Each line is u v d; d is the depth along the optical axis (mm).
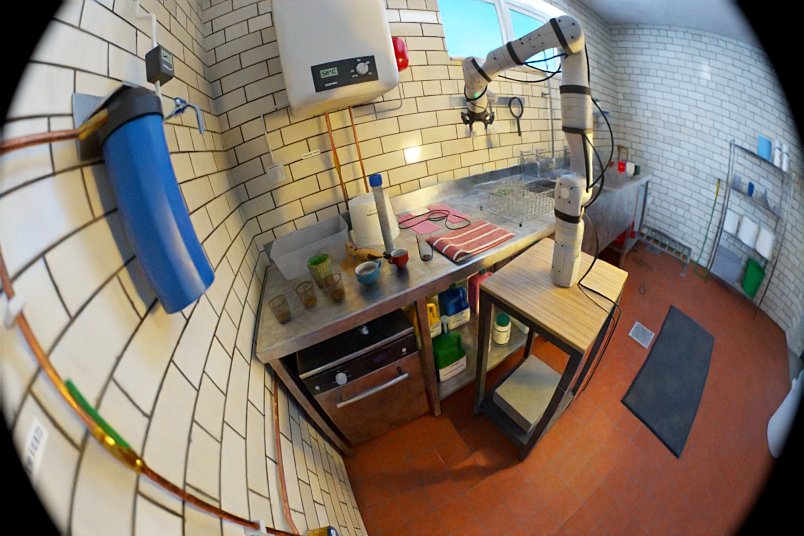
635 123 1776
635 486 506
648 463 552
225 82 749
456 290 1443
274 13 500
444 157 1360
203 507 161
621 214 1338
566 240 607
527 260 833
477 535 666
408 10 901
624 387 981
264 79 829
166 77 239
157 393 222
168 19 257
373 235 1061
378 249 1049
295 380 781
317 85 676
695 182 1227
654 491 409
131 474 96
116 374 150
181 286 272
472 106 715
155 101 181
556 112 1549
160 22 223
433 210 1304
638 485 499
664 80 1080
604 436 822
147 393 199
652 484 447
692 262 1473
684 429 525
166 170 234
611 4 881
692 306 1101
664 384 825
